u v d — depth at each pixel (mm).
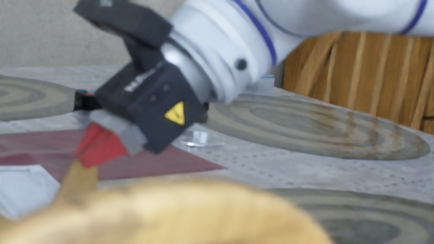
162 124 1022
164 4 2766
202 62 1026
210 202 548
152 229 527
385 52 2043
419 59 2766
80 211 500
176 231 539
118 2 1002
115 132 1009
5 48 2485
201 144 1474
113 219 508
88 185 1048
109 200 510
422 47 2764
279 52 1058
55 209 499
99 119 1039
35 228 487
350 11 905
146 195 523
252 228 578
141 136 1015
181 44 1029
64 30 2581
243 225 572
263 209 579
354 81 2084
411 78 2779
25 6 2497
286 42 1054
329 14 929
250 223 576
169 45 1046
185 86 1026
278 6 987
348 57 2914
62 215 495
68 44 2597
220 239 564
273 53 1052
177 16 1045
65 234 492
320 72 2148
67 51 2599
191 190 542
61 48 2586
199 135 1527
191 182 549
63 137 1442
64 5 2567
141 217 519
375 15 910
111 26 995
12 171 1260
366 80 2877
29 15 2509
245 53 1033
